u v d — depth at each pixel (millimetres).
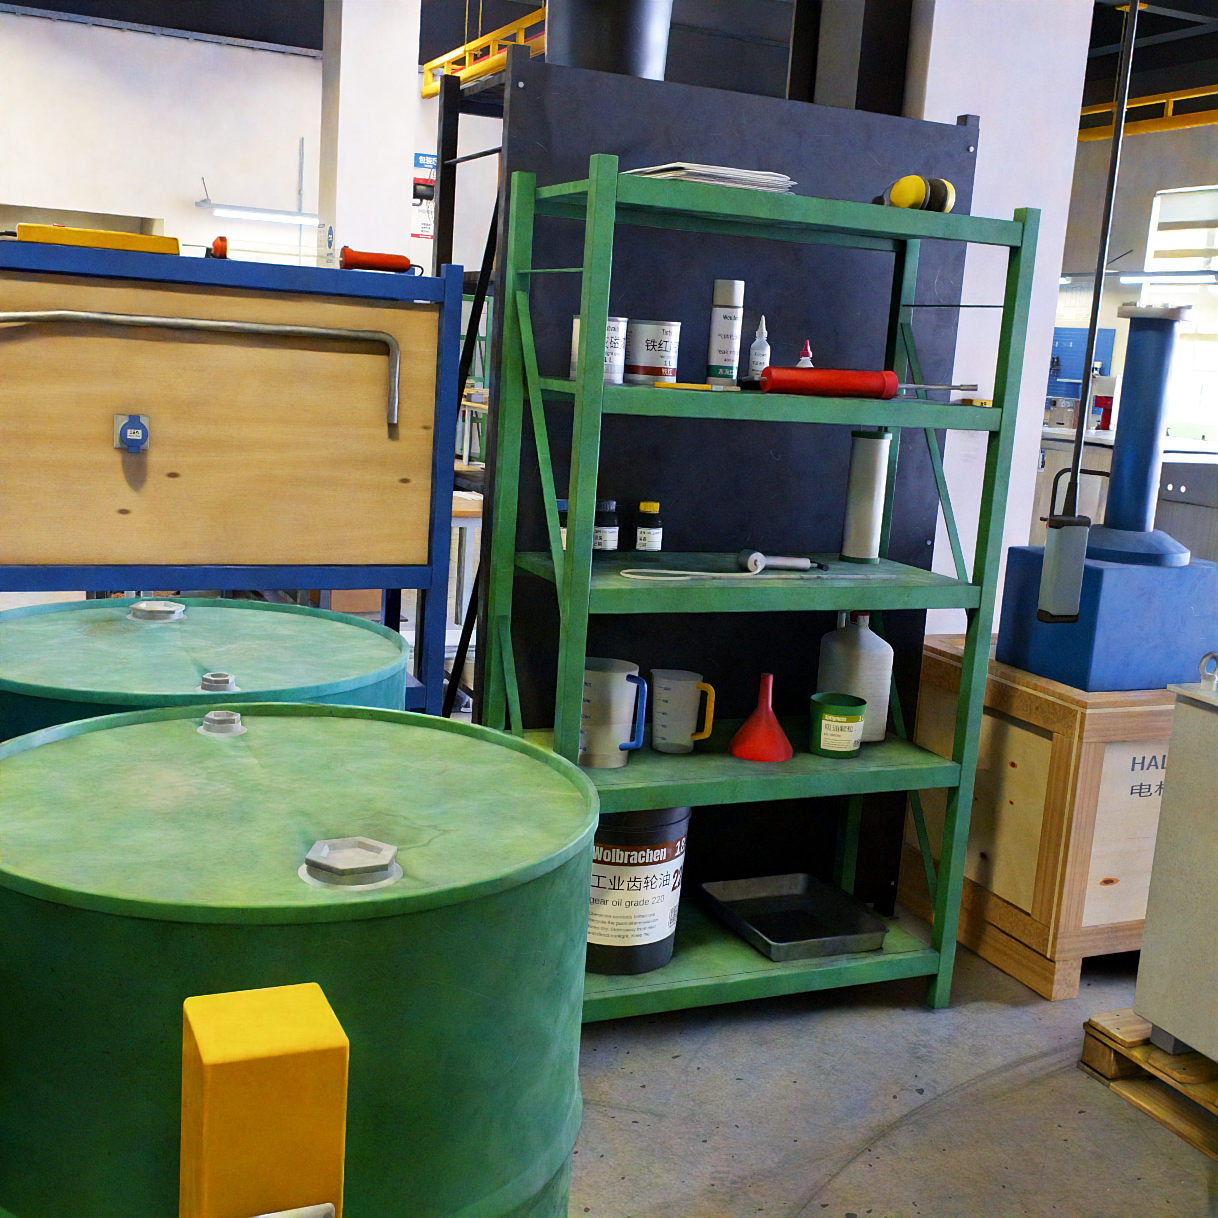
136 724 1517
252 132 14219
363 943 1073
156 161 13918
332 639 1987
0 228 16726
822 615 3574
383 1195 1121
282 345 2998
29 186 13518
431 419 3155
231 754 1436
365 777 1392
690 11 15485
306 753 1456
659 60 3289
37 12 13120
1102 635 3427
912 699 3734
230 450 2995
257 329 2946
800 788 3045
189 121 13970
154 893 1082
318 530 3100
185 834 1208
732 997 3075
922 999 3367
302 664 1831
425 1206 1145
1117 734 3329
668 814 3007
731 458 3389
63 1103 1087
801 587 2953
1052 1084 3010
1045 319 4485
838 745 3177
